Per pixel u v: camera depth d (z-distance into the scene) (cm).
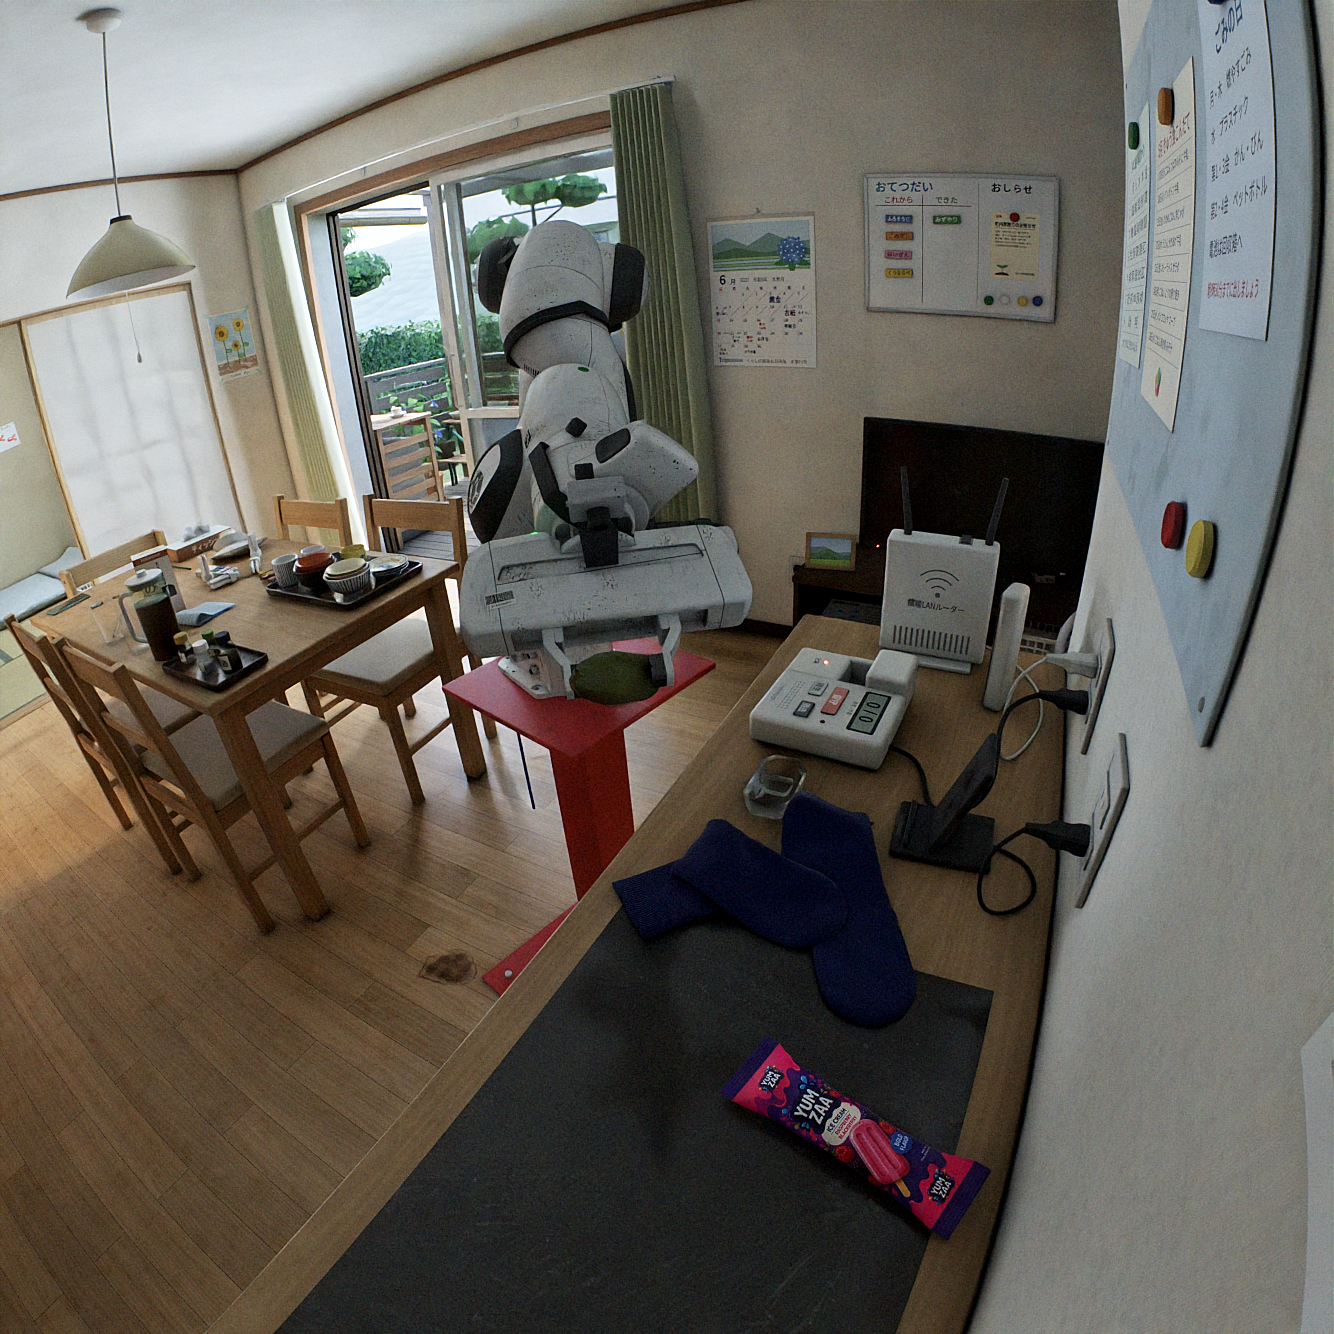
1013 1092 46.7
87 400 294.1
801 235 224.0
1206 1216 14.3
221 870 199.0
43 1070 130.3
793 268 231.4
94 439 303.3
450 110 254.9
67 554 507.3
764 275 237.4
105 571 234.8
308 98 239.0
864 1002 55.2
